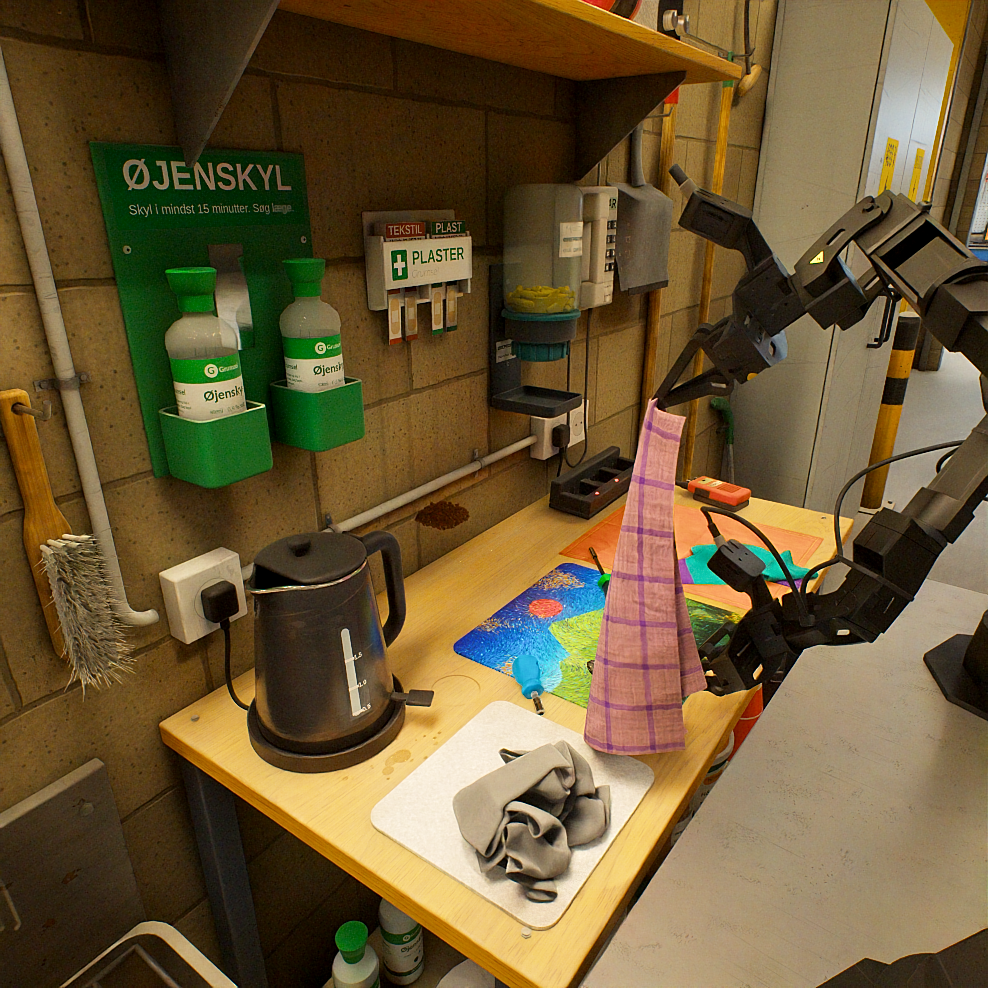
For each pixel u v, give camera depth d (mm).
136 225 706
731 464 2383
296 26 807
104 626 720
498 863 649
